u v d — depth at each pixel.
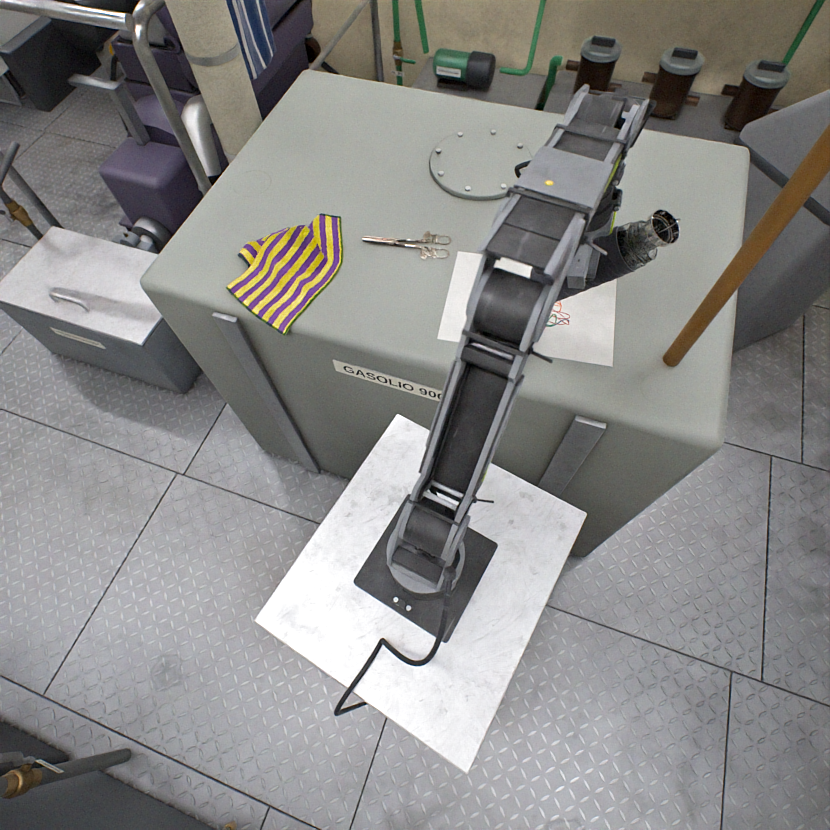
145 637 1.435
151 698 1.363
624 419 0.811
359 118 1.189
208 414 1.767
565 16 1.939
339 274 0.965
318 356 0.972
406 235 1.007
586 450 0.902
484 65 1.993
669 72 1.784
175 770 1.286
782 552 1.491
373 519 0.718
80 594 1.496
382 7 2.130
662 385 0.831
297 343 0.957
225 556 1.535
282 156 1.133
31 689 1.382
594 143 0.490
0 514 1.619
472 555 0.676
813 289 1.617
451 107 1.197
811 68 1.822
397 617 0.657
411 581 0.597
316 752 1.295
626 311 0.903
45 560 1.546
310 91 1.245
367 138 1.153
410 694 0.615
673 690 1.336
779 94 1.919
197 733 1.323
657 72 1.851
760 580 1.457
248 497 1.621
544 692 1.343
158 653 1.415
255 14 1.396
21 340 1.943
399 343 0.886
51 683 1.387
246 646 1.417
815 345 1.822
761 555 1.489
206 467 1.674
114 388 1.829
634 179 1.062
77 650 1.425
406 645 0.641
